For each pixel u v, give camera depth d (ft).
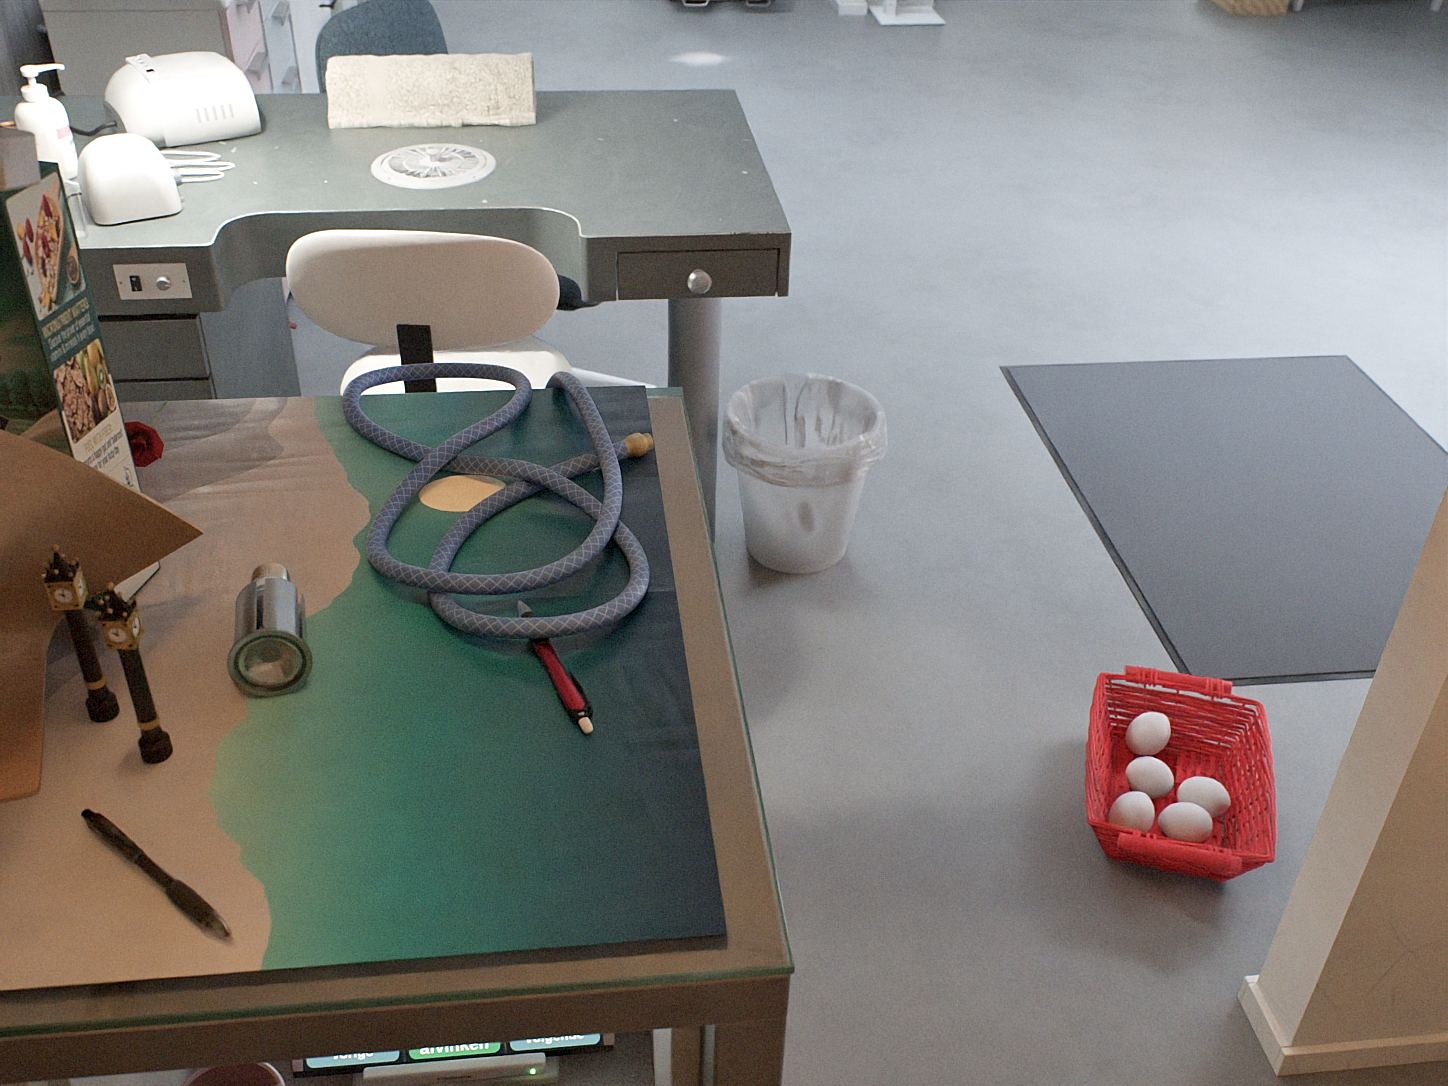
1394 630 5.008
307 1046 2.383
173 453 3.707
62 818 2.635
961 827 7.076
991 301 12.200
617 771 2.775
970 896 6.709
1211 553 9.092
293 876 2.534
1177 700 7.493
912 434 10.285
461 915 2.471
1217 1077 5.932
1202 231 13.635
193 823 2.633
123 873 2.529
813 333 11.601
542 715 2.904
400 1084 3.547
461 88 7.685
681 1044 2.821
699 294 6.727
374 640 3.090
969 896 6.709
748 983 2.424
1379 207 14.283
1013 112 16.500
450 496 3.572
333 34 8.171
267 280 8.194
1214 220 13.877
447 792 2.716
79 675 2.970
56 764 2.751
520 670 3.020
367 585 3.255
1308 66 18.388
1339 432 10.433
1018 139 15.716
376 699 2.931
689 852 2.605
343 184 6.942
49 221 2.718
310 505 3.522
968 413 10.564
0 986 2.325
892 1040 6.040
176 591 3.217
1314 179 14.905
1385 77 18.067
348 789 2.716
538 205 6.782
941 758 7.484
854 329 11.682
